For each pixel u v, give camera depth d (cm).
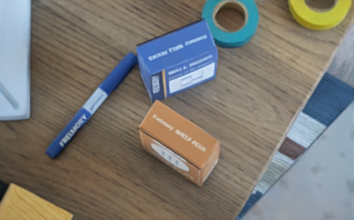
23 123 85.2
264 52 87.1
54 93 86.1
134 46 87.4
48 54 87.2
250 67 86.7
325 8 88.4
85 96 85.9
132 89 86.1
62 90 86.1
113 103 85.7
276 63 86.8
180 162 77.1
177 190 83.3
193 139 74.6
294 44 87.3
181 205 82.9
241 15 88.2
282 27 87.8
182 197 83.1
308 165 92.7
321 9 88.3
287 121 85.1
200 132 74.8
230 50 87.2
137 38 87.6
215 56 79.0
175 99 85.8
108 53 87.2
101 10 88.5
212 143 74.5
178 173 83.7
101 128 85.0
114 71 85.3
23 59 85.2
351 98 163.1
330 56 86.9
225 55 87.0
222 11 88.3
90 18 88.2
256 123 85.1
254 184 83.5
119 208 82.8
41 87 86.2
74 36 87.7
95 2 88.7
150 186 83.4
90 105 84.3
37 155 84.3
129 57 85.7
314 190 92.0
